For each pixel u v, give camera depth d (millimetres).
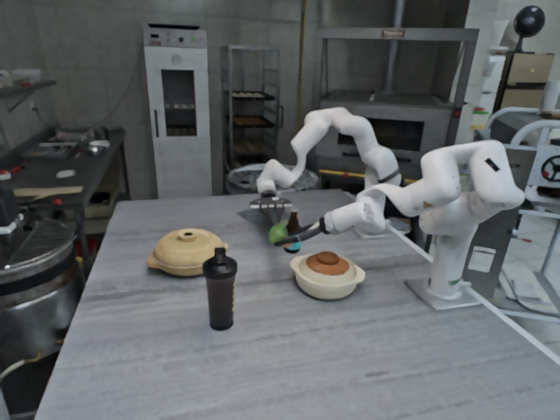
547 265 2690
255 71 3927
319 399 875
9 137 2570
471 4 2817
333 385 914
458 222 1072
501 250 2083
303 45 3914
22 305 1310
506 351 1046
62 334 1443
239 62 3852
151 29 2878
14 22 2801
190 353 995
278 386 905
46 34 3339
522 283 2540
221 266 1001
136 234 1636
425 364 989
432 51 4370
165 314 1141
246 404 856
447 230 1159
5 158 2427
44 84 2534
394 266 1457
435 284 1256
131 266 1390
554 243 2624
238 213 1890
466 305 1224
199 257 1281
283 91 4084
